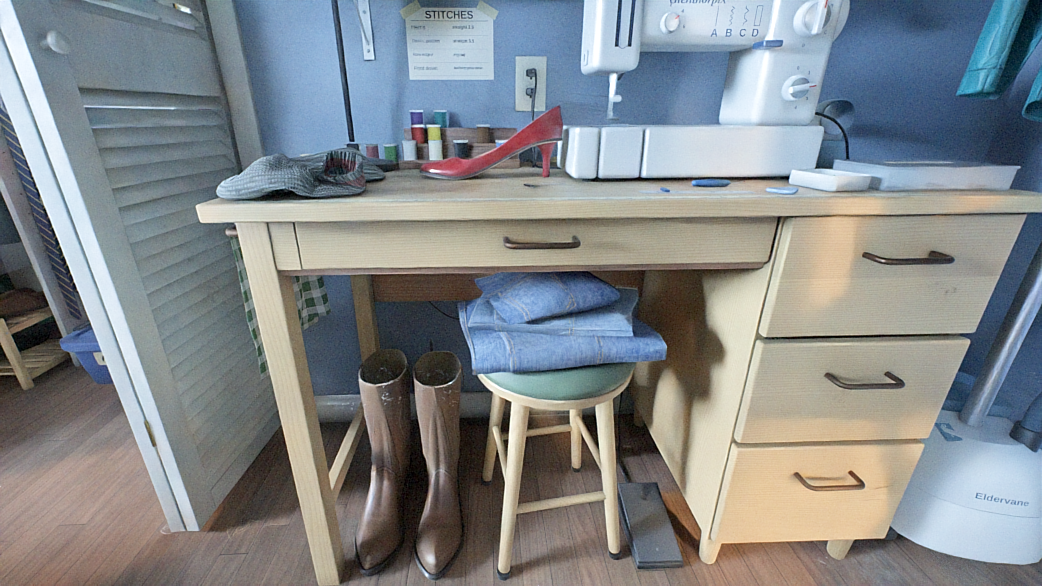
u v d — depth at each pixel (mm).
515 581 845
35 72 608
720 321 763
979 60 600
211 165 962
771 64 672
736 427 724
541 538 930
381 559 860
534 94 869
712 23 658
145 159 788
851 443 736
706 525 827
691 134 678
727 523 785
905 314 641
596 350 683
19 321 1427
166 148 852
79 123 667
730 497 762
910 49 994
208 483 968
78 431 1255
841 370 673
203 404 939
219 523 969
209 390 970
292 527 958
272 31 932
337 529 830
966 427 860
